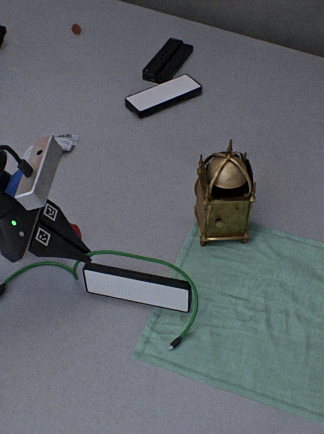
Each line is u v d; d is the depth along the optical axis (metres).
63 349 0.762
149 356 0.753
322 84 1.186
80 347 0.764
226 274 0.846
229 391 0.719
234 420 0.694
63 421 0.694
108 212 0.935
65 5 1.429
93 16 1.389
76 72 1.220
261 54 1.268
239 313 0.799
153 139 1.064
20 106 1.137
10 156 1.032
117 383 0.728
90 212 0.935
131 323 0.789
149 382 0.728
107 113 1.120
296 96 1.157
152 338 0.772
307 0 1.299
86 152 1.039
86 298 0.818
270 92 1.167
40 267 0.857
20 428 0.688
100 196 0.961
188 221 0.921
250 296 0.818
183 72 1.219
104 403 0.709
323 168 1.007
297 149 1.043
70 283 0.836
